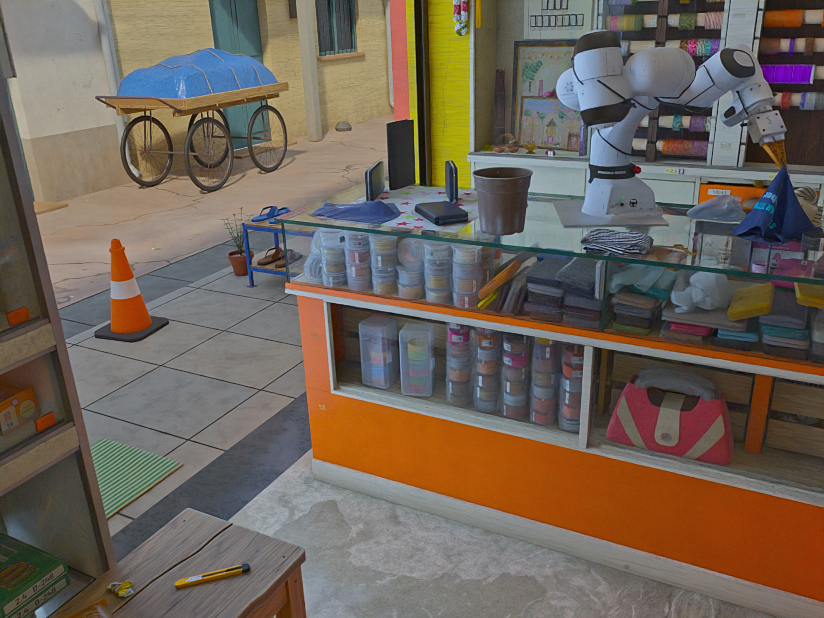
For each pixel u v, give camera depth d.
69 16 6.665
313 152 8.864
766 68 2.812
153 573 1.474
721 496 1.927
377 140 9.542
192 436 2.911
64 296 4.459
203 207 6.454
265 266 4.419
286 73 9.499
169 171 7.503
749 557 1.951
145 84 6.677
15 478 1.293
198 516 1.639
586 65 1.671
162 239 5.551
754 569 1.956
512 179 1.895
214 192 6.998
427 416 2.290
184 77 6.546
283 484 2.592
